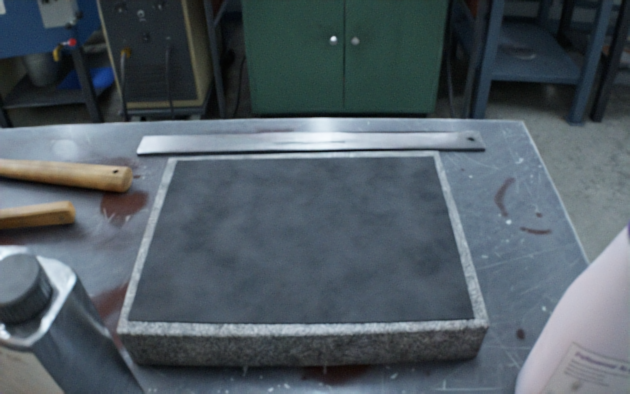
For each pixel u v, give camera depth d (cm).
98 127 69.9
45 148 66.5
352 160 54.3
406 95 215.4
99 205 57.3
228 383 40.6
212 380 40.8
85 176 58.1
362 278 42.3
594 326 28.2
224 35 244.3
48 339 25.4
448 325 38.7
